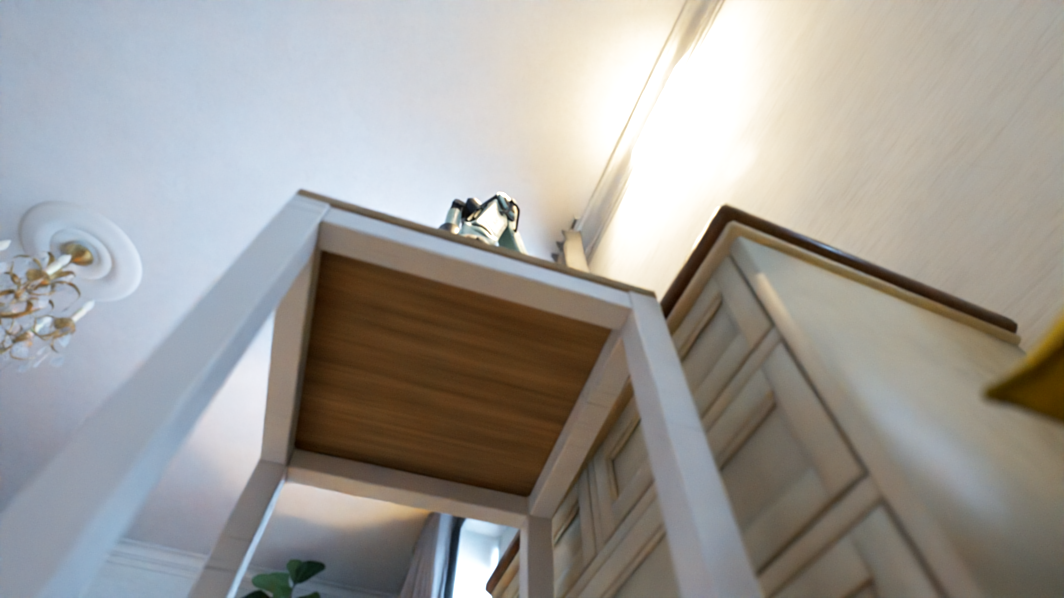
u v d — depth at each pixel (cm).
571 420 69.0
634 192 233.8
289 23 219.9
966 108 89.9
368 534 395.3
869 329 52.1
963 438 40.8
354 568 417.3
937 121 94.6
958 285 81.5
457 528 357.0
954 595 28.7
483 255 57.1
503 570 95.9
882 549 33.3
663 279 179.2
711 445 52.8
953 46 96.4
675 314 66.1
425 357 65.7
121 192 257.3
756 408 48.4
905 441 36.9
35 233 265.8
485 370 66.8
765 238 60.8
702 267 63.0
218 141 244.8
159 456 30.5
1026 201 75.9
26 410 330.1
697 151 185.5
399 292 60.9
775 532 41.8
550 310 58.3
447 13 218.3
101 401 326.5
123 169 251.4
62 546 24.1
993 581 28.4
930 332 58.7
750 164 149.7
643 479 63.0
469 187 256.7
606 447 75.2
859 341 48.5
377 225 55.2
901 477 33.6
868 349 47.8
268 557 409.4
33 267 278.3
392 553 407.5
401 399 69.3
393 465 75.7
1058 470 42.8
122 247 271.1
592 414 66.3
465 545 338.2
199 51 225.2
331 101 235.9
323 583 427.1
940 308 65.7
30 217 262.3
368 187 256.5
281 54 226.0
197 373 33.7
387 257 54.8
